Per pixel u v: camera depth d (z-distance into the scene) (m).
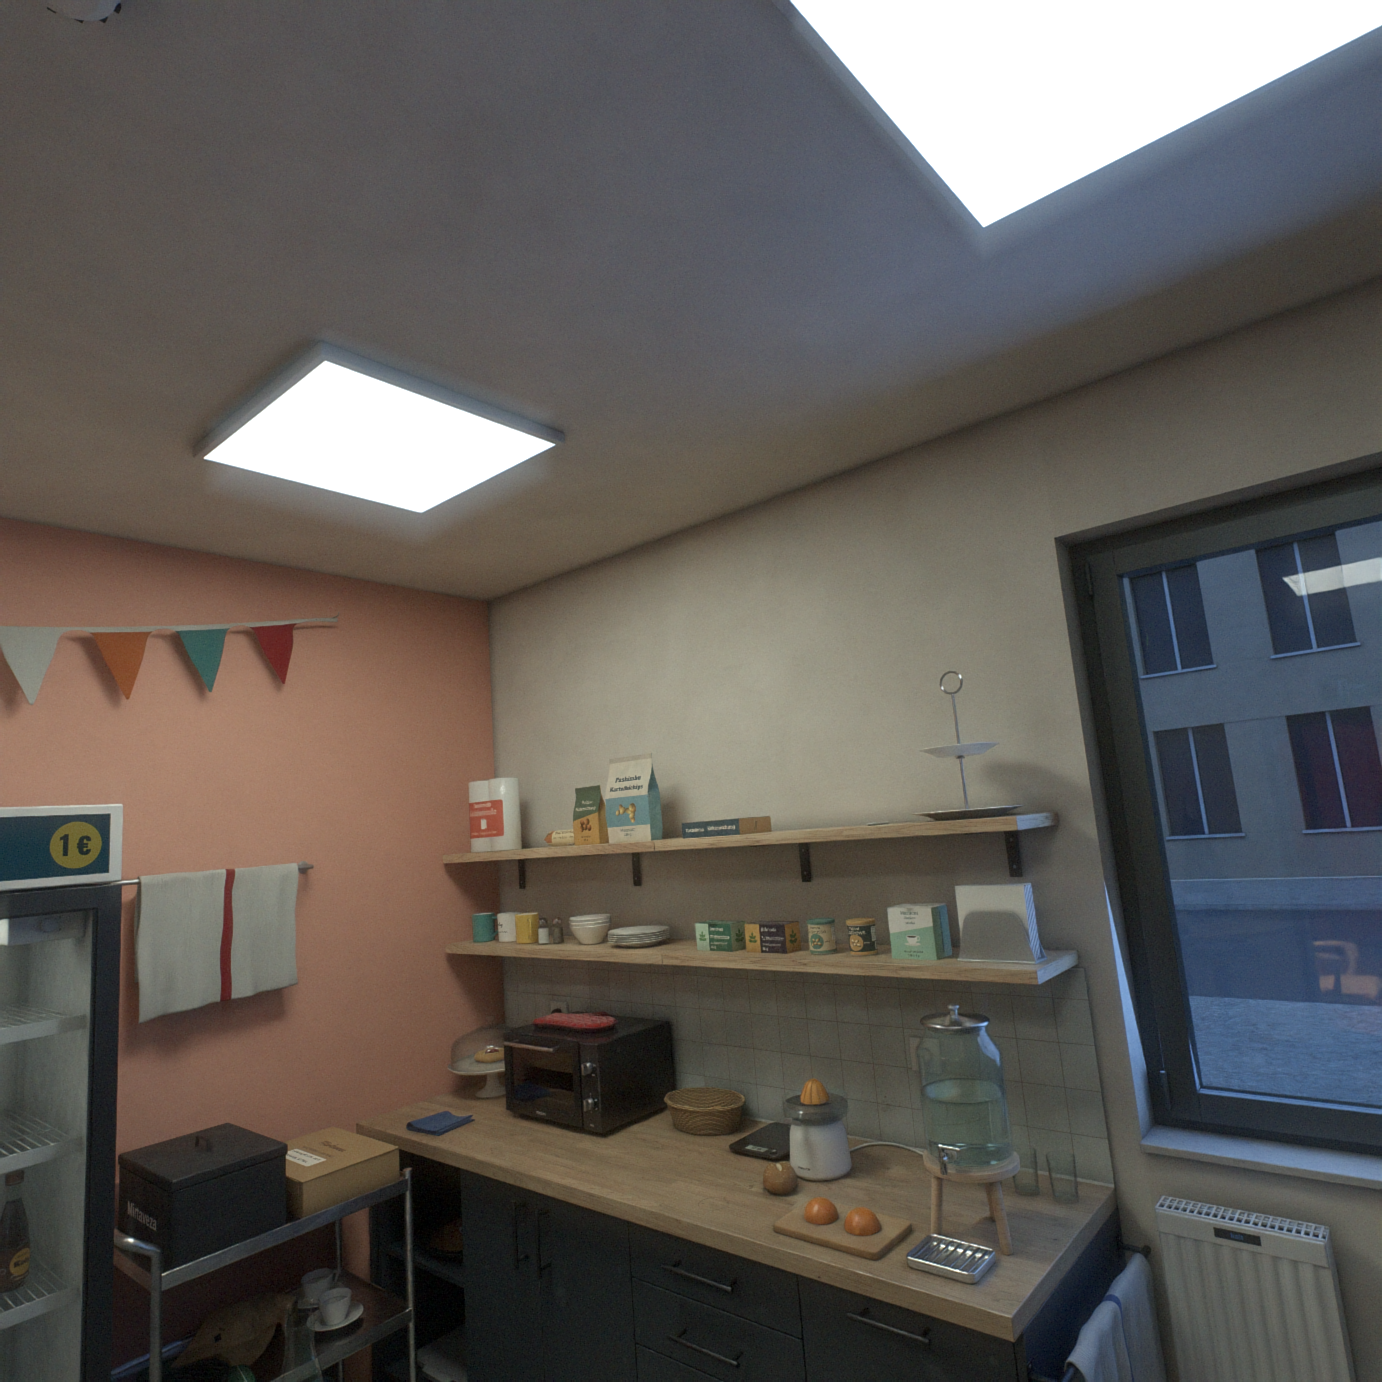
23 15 1.013
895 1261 1.708
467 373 1.857
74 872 1.882
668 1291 2.027
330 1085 2.836
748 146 1.294
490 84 1.154
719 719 2.791
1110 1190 1.942
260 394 1.859
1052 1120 2.052
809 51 1.142
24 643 2.351
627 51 1.121
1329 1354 1.625
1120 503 2.057
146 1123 2.439
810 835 2.225
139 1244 2.000
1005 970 1.886
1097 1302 1.783
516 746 3.440
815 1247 1.789
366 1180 2.436
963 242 1.554
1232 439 1.917
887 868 2.379
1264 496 1.967
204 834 2.670
